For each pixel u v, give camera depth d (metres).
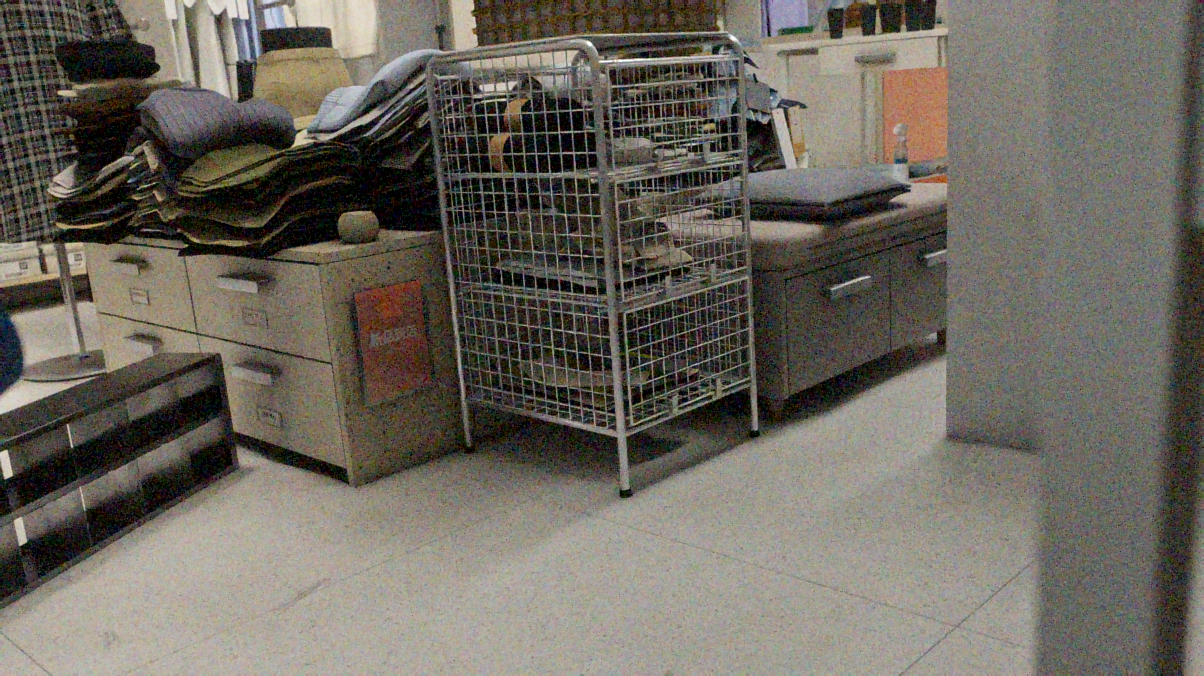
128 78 2.442
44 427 1.712
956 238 1.982
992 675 1.263
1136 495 0.294
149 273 2.463
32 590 1.688
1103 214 0.284
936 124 5.849
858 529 1.691
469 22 5.611
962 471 1.899
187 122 2.142
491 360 2.248
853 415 2.250
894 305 2.466
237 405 2.303
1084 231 0.288
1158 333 0.281
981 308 1.981
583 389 1.918
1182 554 0.308
